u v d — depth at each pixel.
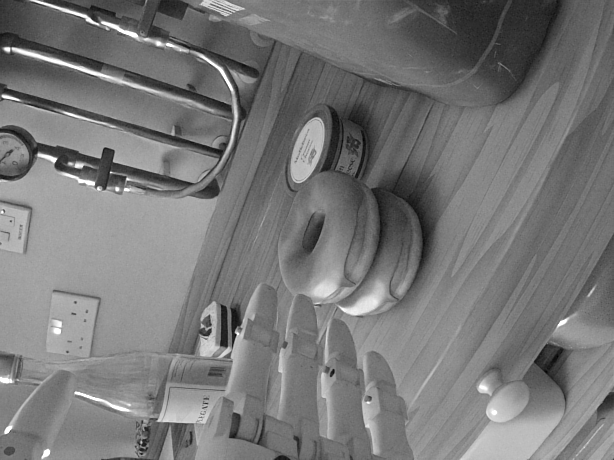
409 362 0.274
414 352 0.272
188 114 0.621
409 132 0.334
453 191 0.275
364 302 0.285
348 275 0.261
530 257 0.239
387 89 0.378
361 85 0.426
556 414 0.503
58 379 0.113
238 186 0.680
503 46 0.212
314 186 0.299
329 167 0.359
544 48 0.227
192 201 0.684
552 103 0.216
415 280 0.289
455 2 0.191
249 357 0.136
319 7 0.186
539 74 0.228
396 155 0.343
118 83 0.500
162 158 0.636
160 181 0.571
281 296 0.482
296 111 0.579
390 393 0.161
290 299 0.459
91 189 0.615
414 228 0.282
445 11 0.191
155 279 0.721
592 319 0.422
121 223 0.656
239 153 0.656
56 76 0.529
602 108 0.208
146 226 0.673
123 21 0.422
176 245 0.707
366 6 0.184
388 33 0.197
